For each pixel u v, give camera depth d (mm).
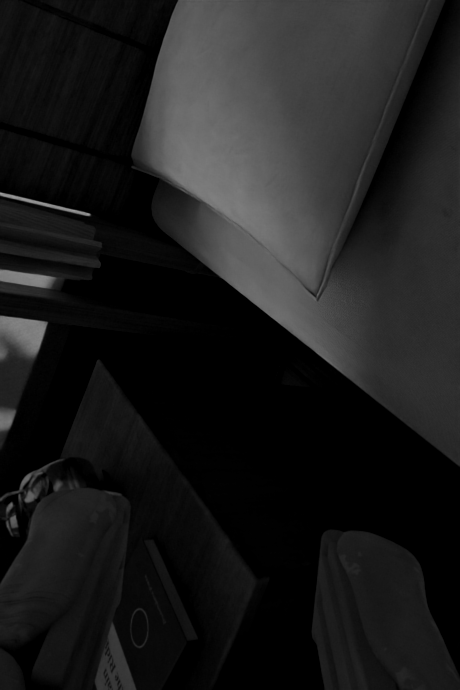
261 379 1414
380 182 660
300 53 621
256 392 1107
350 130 596
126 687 709
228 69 694
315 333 676
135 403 890
